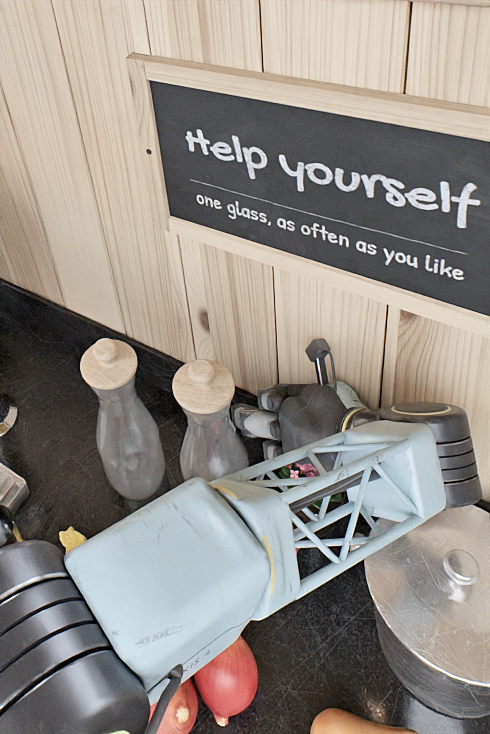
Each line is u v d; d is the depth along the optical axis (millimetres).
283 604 460
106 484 1008
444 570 697
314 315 820
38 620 381
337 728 681
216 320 948
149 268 979
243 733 743
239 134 724
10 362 1233
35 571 408
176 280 954
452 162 592
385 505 603
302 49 634
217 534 447
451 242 636
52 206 1049
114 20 760
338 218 703
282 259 778
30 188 1061
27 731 338
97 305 1129
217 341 974
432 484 596
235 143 734
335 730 680
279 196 737
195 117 750
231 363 982
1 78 950
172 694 396
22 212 1115
